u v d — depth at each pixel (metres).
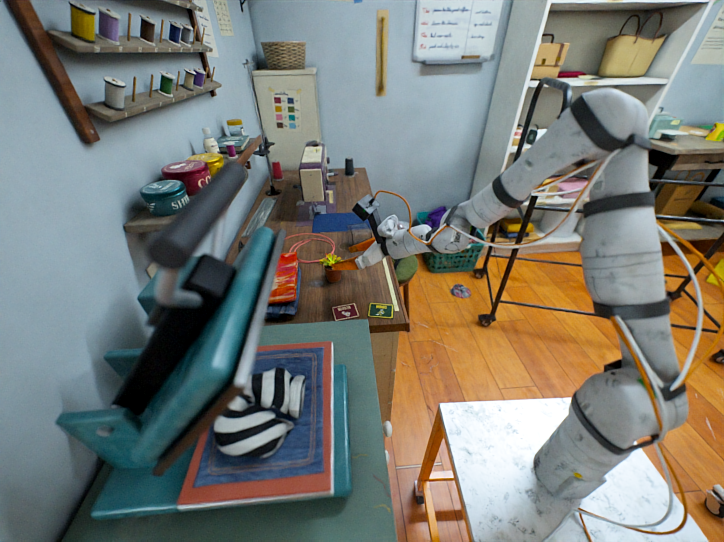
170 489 0.448
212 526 0.442
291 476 0.408
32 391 0.424
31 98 0.446
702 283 2.083
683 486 1.126
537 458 0.611
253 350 0.265
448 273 2.226
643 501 0.572
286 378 0.501
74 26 0.483
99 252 0.555
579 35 1.835
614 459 0.456
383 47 1.825
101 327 0.550
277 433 0.441
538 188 0.554
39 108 0.457
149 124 0.726
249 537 0.432
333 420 0.528
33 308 0.432
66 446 0.469
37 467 0.424
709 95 2.141
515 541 0.529
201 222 0.233
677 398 0.406
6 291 0.399
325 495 0.401
